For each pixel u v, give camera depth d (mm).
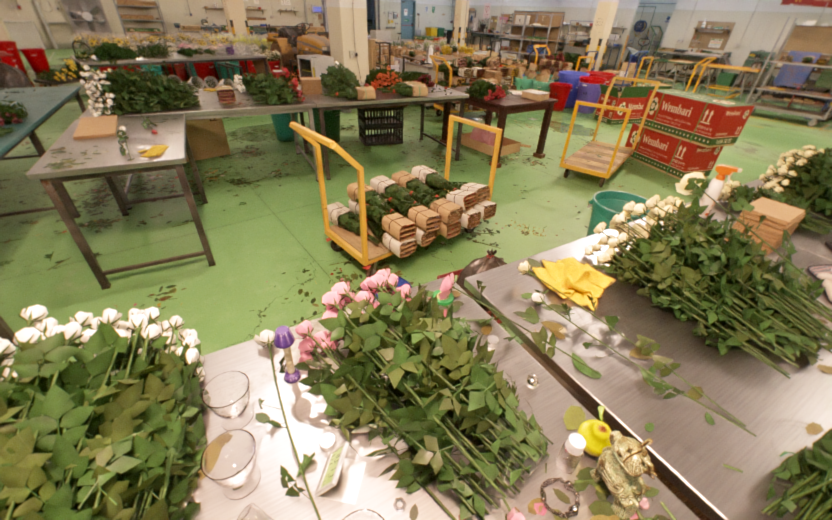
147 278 2481
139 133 2537
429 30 20463
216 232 3014
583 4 14089
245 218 3231
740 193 1824
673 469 766
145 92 3007
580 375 959
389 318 881
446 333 857
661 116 4542
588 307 1188
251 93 3634
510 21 16782
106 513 559
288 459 752
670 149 4528
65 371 674
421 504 693
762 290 1079
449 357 779
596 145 4835
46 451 589
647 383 944
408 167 4445
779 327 1096
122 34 13724
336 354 932
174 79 5564
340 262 2729
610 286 1287
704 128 4102
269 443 778
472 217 2751
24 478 526
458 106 6186
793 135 6605
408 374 858
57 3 12444
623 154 4555
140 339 799
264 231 3058
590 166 4127
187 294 2362
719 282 1191
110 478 585
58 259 2619
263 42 9799
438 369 842
